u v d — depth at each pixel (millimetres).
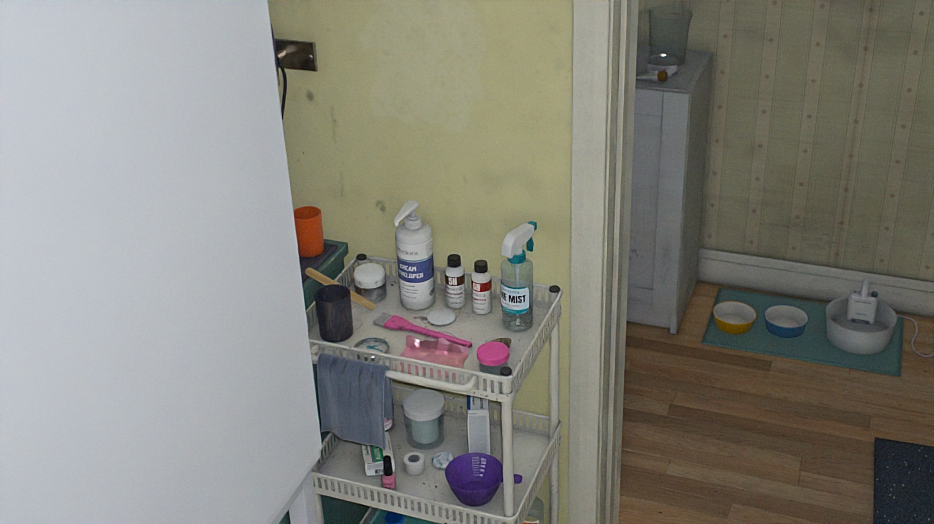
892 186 3314
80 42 1024
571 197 2048
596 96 1943
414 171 2164
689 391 3165
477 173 2115
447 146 2111
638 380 3218
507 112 2033
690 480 2843
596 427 2280
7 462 1010
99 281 1098
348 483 2147
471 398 2212
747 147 3418
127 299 1145
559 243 2122
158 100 1148
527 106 2013
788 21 3200
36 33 969
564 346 2229
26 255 996
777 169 3416
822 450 2927
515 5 1932
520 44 1962
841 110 3264
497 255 2185
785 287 3574
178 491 1287
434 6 1987
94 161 1066
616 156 2052
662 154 3136
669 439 2986
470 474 2195
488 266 2205
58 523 1090
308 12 2084
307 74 2148
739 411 3080
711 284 3660
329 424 2029
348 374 1944
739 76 3325
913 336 3366
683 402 3123
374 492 2133
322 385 1984
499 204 2130
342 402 1973
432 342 2050
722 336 3390
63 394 1070
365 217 2257
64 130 1020
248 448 1430
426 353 2041
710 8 3262
